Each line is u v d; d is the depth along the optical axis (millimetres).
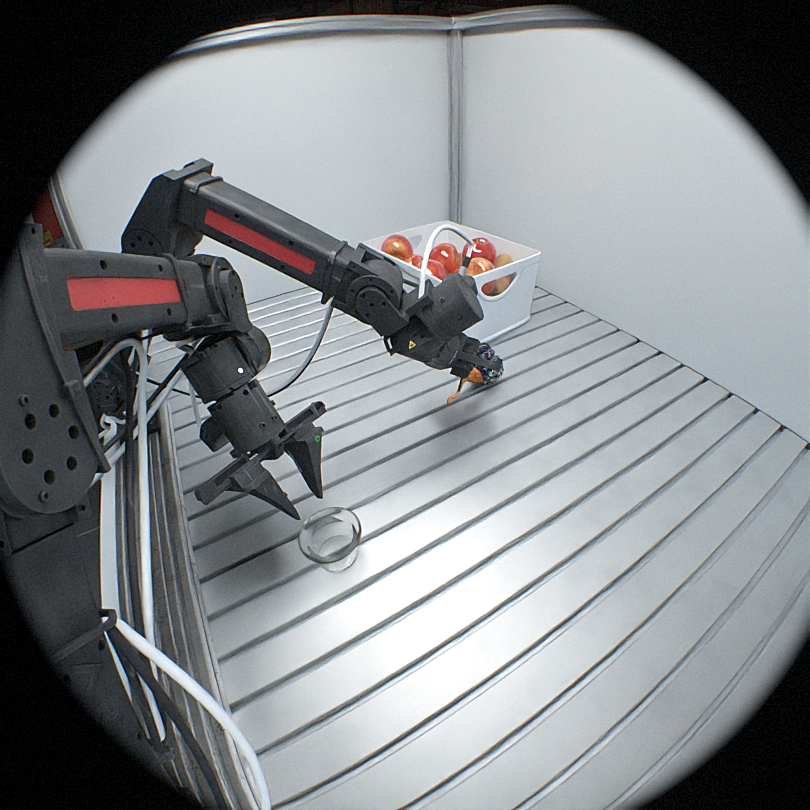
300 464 439
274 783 303
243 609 428
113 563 473
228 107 728
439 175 1073
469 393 697
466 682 367
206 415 683
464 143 1012
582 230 818
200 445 627
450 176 1080
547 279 967
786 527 460
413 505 525
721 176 534
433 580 447
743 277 574
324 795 297
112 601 434
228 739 308
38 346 131
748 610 390
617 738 318
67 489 141
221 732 311
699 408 641
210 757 294
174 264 261
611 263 790
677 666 368
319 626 413
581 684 367
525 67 744
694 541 461
